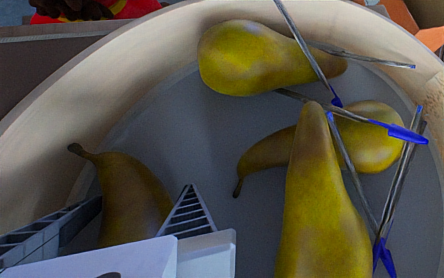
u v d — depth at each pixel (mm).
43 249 98
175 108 186
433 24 827
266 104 213
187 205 121
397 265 195
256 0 192
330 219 135
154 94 185
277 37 189
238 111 202
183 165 172
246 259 162
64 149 135
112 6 331
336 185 144
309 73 205
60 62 182
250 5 194
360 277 133
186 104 190
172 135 177
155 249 64
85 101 137
